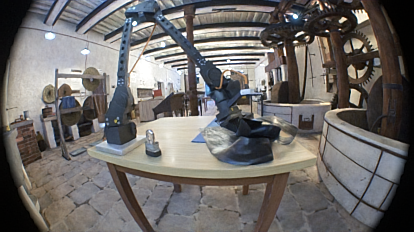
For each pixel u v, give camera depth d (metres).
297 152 0.278
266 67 6.543
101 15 2.205
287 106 2.332
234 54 9.275
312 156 0.237
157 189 1.053
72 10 1.344
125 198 0.410
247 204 0.817
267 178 0.312
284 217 0.579
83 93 3.137
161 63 9.693
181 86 14.405
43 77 1.343
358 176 0.336
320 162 0.972
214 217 0.725
